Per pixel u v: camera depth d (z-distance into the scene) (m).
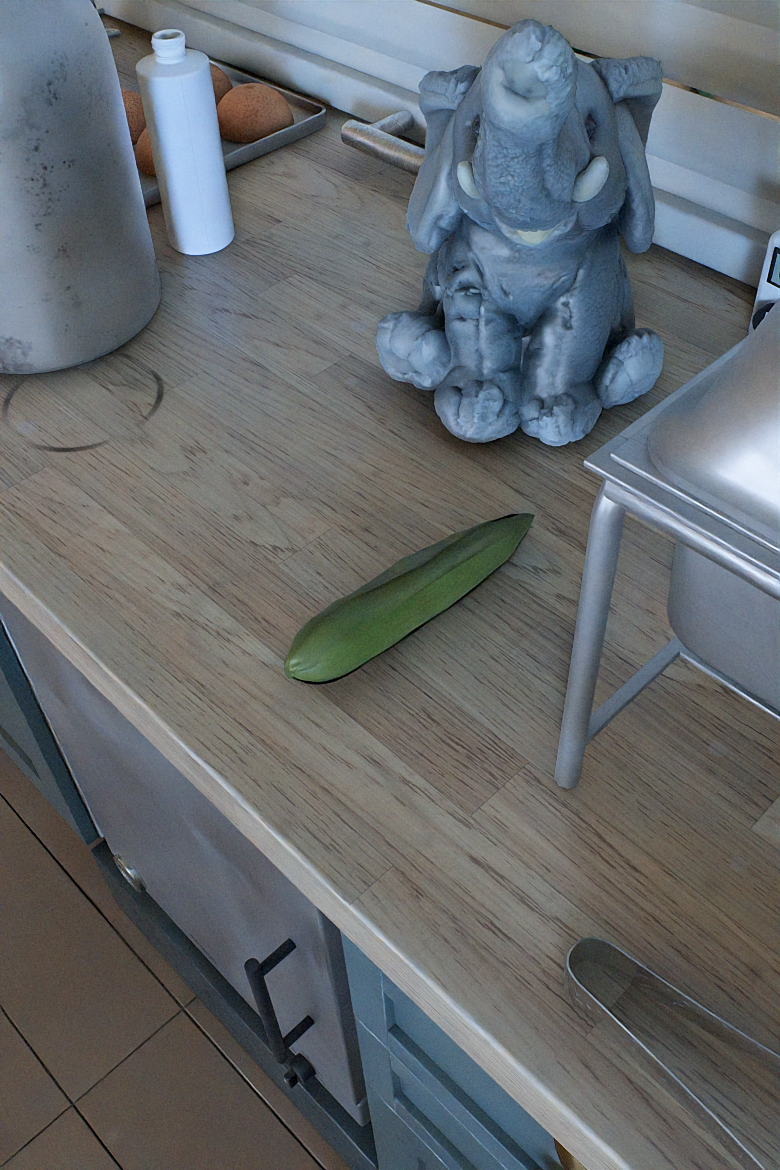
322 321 0.777
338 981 0.825
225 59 1.084
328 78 0.987
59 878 1.483
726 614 0.383
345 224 0.869
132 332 0.757
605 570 0.394
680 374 0.721
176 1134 1.253
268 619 0.587
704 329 0.755
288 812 0.506
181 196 0.805
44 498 0.659
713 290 0.788
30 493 0.663
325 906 0.501
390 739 0.531
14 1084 1.296
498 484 0.653
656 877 0.477
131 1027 1.340
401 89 0.946
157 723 0.546
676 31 0.740
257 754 0.528
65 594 0.604
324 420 0.700
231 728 0.539
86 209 0.677
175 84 0.743
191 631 0.583
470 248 0.630
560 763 0.492
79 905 1.455
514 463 0.666
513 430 0.662
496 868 0.483
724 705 0.538
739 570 0.340
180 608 0.594
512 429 0.662
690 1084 0.416
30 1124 1.264
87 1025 1.344
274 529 0.634
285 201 0.898
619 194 0.577
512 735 0.531
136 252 0.734
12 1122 1.266
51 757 1.208
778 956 0.450
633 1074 0.420
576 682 0.445
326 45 0.996
